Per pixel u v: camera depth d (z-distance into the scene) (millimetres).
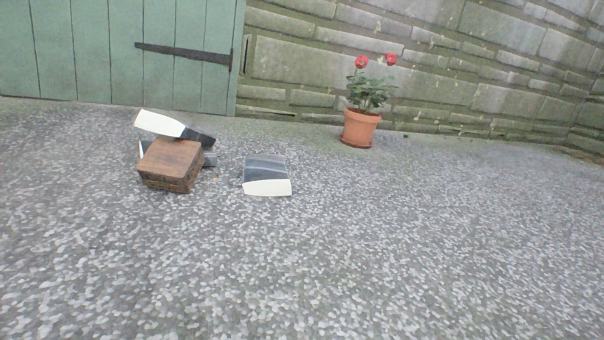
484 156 1520
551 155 1927
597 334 455
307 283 444
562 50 2005
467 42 1676
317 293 429
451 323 422
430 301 456
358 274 485
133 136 880
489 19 1666
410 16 1472
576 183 1339
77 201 531
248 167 736
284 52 1302
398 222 678
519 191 1069
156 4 1062
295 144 1107
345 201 730
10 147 675
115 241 453
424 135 1766
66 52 1018
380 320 404
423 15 1496
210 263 446
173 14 1093
